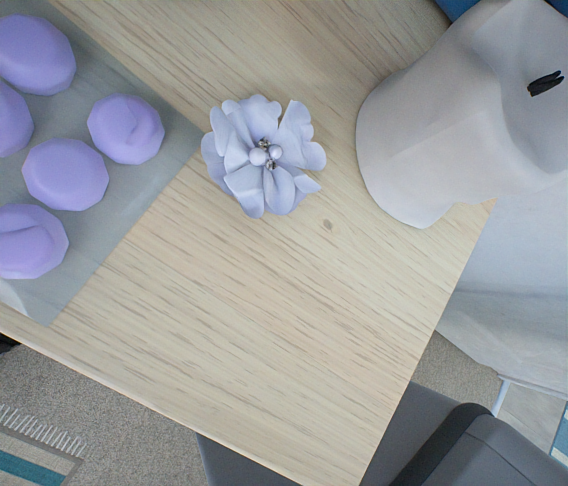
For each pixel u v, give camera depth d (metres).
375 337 0.174
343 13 0.175
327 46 0.171
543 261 0.535
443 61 0.117
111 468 0.818
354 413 0.168
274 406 0.154
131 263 0.136
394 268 0.180
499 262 0.604
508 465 0.350
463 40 0.115
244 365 0.150
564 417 1.389
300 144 0.147
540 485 0.336
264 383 0.153
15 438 0.753
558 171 0.125
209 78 0.150
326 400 0.163
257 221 0.155
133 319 0.135
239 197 0.136
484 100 0.106
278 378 0.155
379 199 0.171
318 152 0.149
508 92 0.117
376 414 0.173
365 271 0.174
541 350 0.832
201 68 0.149
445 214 0.194
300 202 0.162
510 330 0.830
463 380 1.212
